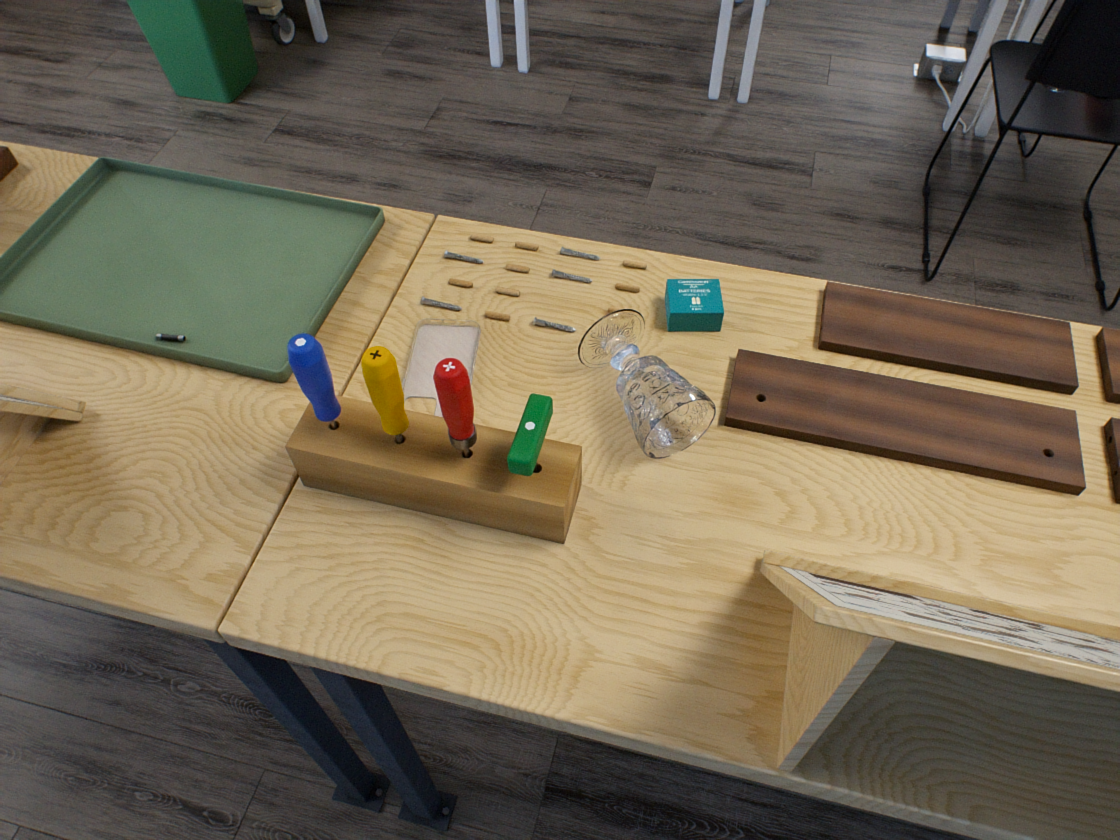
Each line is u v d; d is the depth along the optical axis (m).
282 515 0.833
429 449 0.795
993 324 0.965
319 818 1.458
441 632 0.759
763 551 0.808
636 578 0.791
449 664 0.742
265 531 0.824
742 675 0.735
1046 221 2.398
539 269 1.043
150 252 1.059
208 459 0.873
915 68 2.868
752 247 2.334
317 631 0.760
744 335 0.977
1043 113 1.941
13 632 1.662
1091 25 1.640
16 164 1.166
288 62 2.903
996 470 0.846
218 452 0.878
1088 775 0.685
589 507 0.838
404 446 0.797
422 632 0.760
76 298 1.010
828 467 0.866
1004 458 0.853
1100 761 0.692
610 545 0.812
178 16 2.510
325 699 1.582
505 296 1.015
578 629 0.761
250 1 2.808
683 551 0.808
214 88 2.709
